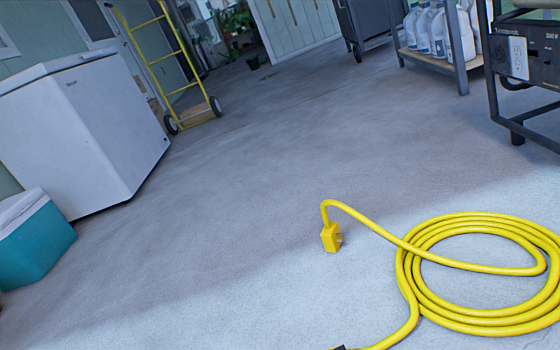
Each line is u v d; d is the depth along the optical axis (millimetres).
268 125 2354
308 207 1278
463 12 1553
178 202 1794
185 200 1781
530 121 1208
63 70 1857
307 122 2100
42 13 2909
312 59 3871
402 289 796
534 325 624
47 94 1739
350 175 1361
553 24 788
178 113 4194
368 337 744
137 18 4910
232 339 882
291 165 1653
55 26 3017
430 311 725
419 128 1479
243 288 1032
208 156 2271
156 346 963
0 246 1524
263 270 1068
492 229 845
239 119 2800
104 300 1265
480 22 1017
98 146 1885
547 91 1338
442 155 1235
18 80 1706
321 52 4039
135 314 1124
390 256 919
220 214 1499
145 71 4522
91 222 2039
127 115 2301
